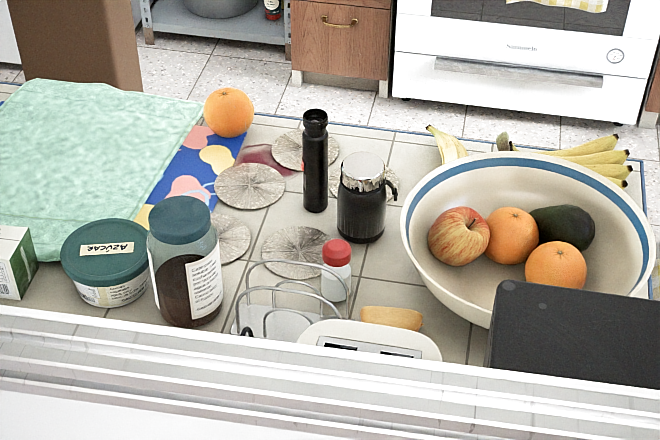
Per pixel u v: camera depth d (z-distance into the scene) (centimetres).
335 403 48.7
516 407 49.3
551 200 130.9
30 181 139.9
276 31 332.0
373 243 131.6
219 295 119.2
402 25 290.6
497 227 123.7
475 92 301.5
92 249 121.5
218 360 50.9
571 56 286.4
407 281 126.3
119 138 147.6
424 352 95.6
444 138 143.7
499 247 123.6
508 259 124.3
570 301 85.4
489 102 302.9
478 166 130.3
